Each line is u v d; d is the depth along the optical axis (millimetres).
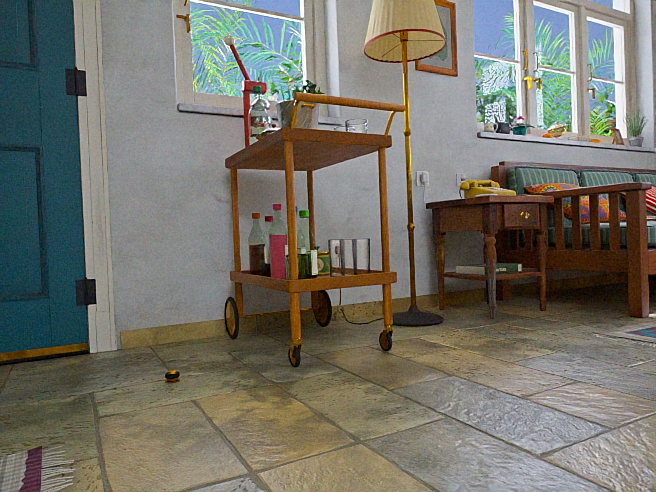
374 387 1325
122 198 1946
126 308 1952
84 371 1612
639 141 3718
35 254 1794
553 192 2501
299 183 2321
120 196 1943
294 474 855
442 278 2568
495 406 1147
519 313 2397
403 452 925
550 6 3441
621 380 1303
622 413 1075
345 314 2427
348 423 1078
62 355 1826
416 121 2660
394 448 944
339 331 2120
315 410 1172
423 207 2681
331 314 2166
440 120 2742
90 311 1875
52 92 1816
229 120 2158
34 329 1786
